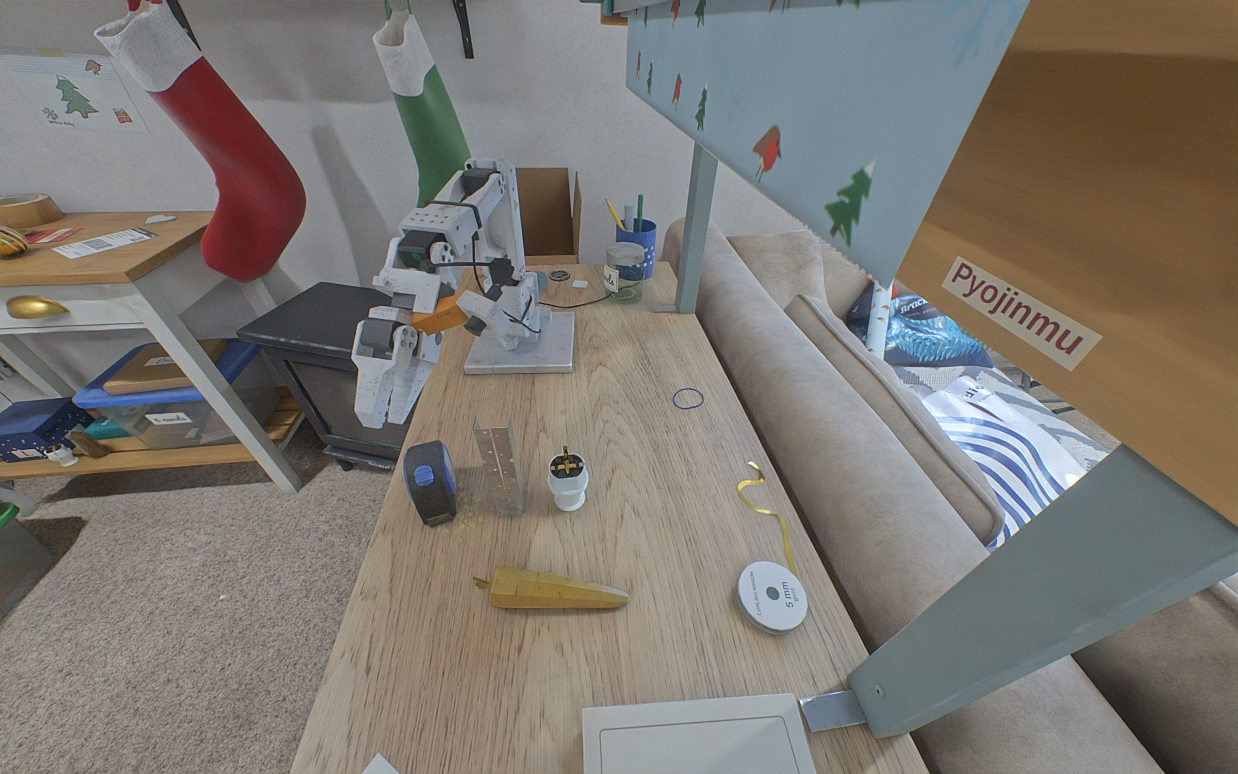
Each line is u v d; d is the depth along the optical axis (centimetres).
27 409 117.9
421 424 53.4
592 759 24.9
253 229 99.3
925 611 25.2
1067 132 15.6
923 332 111.8
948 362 111.0
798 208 14.9
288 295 129.4
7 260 84.8
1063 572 17.8
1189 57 12.5
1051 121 16.1
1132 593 15.6
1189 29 12.5
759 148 17.5
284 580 111.1
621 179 120.9
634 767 24.7
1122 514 15.8
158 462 118.4
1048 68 16.1
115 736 86.2
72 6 85.6
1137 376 14.1
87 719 88.2
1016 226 17.6
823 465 46.3
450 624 35.7
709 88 22.7
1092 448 91.9
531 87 104.3
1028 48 16.7
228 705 90.6
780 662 34.3
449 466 43.0
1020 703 29.4
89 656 96.8
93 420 127.0
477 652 34.2
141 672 94.7
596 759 24.9
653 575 39.4
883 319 109.3
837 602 38.0
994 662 21.1
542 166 116.0
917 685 26.2
